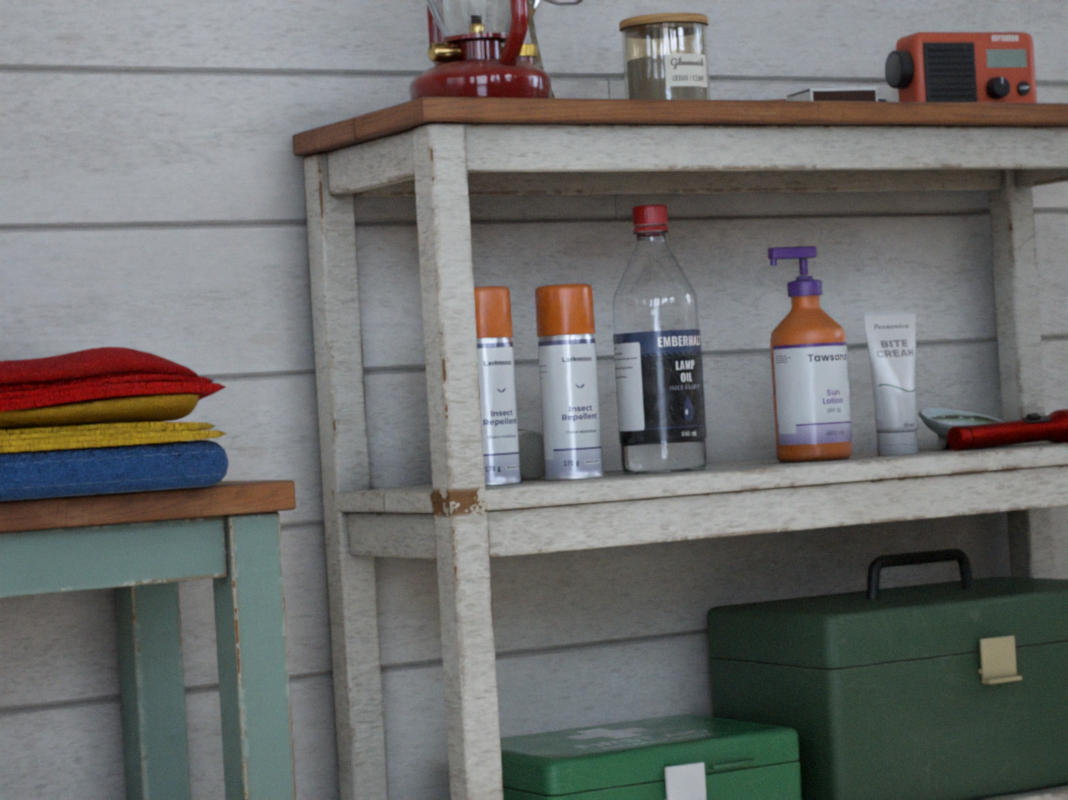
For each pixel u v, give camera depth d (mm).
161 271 2344
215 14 2378
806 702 2423
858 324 2728
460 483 2177
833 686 2391
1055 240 2865
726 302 2646
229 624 2070
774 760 2362
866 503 2395
